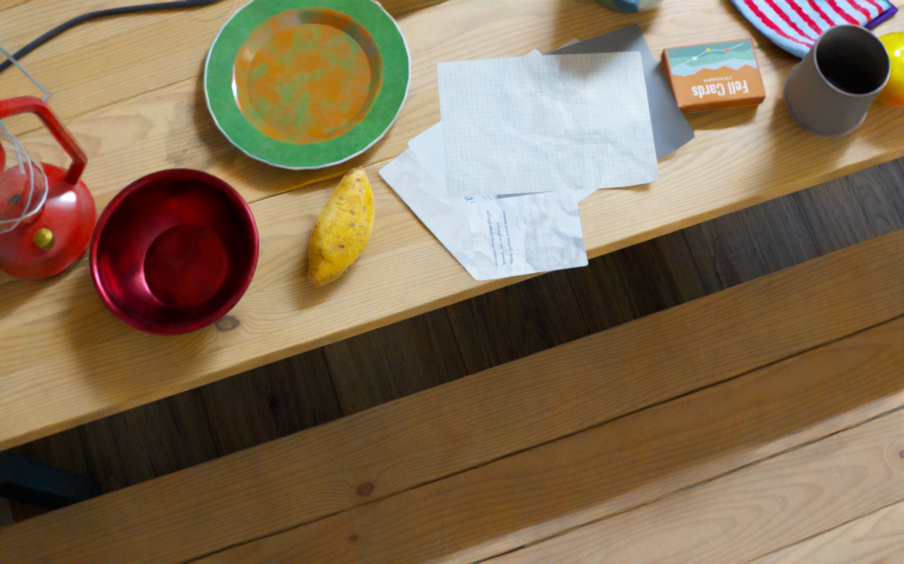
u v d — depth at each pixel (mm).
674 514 1318
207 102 1100
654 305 1840
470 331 1824
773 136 1122
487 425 1343
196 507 1311
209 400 1788
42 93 1123
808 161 1116
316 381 1799
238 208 1040
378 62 1121
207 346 1057
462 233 1089
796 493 1326
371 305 1070
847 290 1394
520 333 1825
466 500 1319
